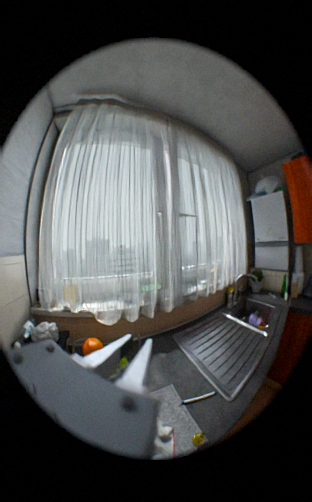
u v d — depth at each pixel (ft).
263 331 1.245
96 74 0.799
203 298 2.502
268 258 2.657
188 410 0.603
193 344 1.660
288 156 1.564
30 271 1.274
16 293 0.836
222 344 1.451
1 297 0.494
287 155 1.593
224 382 0.804
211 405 0.578
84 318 1.580
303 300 1.098
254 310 2.316
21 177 0.867
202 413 0.525
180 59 0.679
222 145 2.795
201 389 0.817
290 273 2.161
